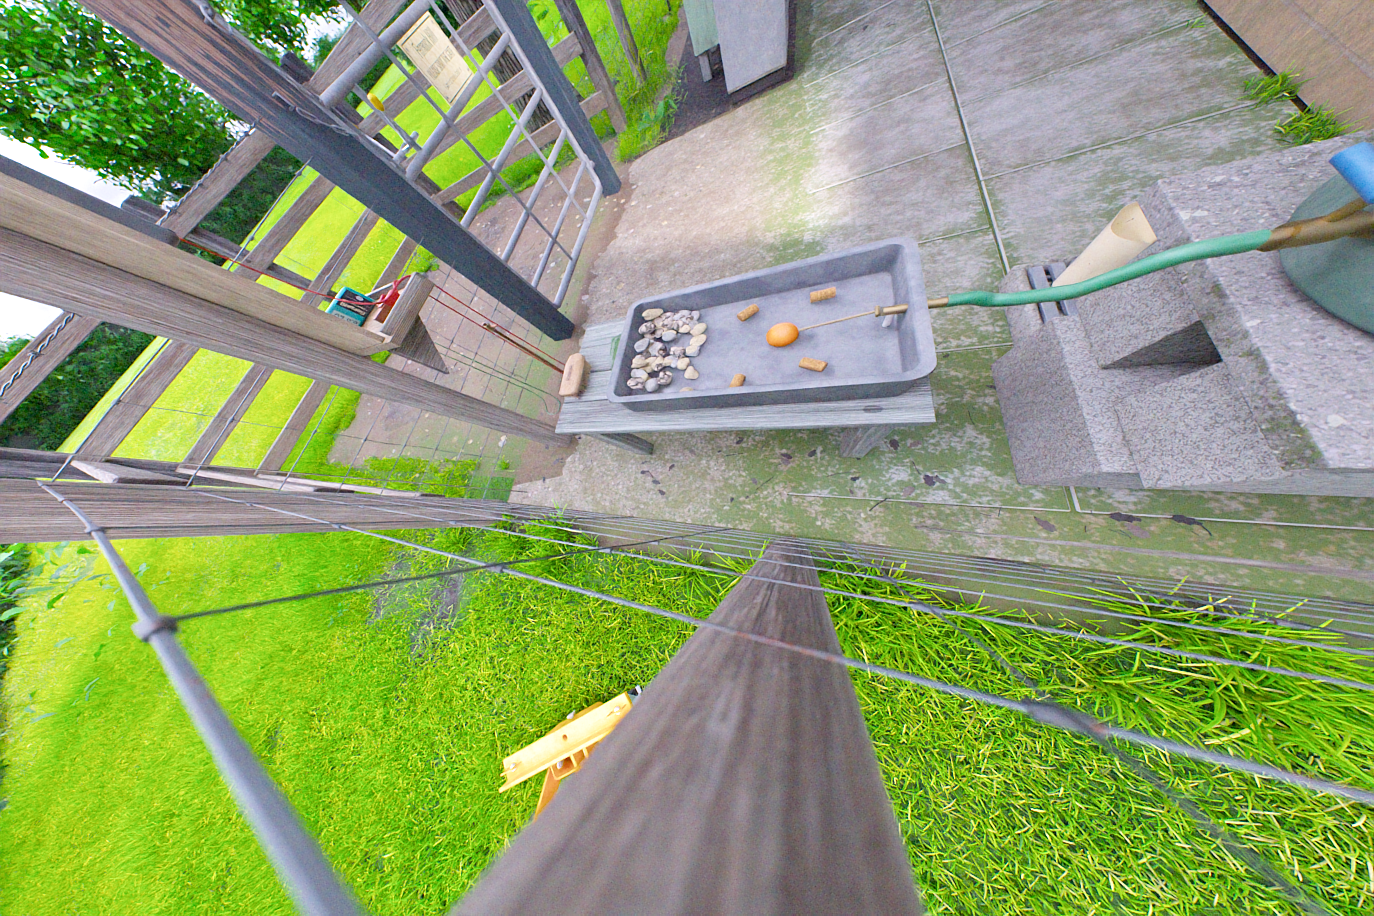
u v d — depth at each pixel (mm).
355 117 2328
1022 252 841
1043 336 603
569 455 1249
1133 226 605
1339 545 488
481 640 1080
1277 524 521
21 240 372
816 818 63
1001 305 415
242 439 3266
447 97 1033
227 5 24473
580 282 1718
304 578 1658
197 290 465
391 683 1164
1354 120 650
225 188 1827
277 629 1576
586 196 2114
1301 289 296
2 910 1650
